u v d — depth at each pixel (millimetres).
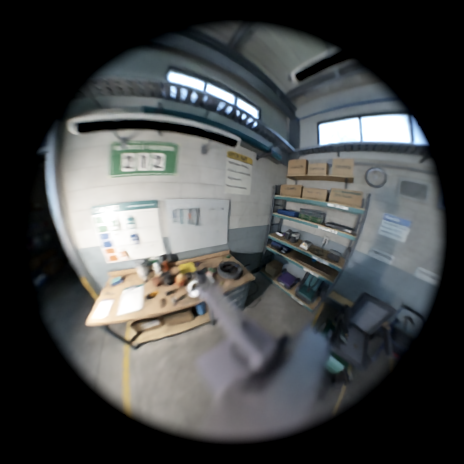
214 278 1016
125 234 716
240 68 443
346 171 788
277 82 718
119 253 708
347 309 548
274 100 938
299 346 177
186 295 758
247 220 1583
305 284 1547
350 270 992
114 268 699
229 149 1046
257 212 1652
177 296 727
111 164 461
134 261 836
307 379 83
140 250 846
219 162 1048
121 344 447
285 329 994
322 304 1273
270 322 1127
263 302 1484
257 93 897
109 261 647
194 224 1127
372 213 702
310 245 1455
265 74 567
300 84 617
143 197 746
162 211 897
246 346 220
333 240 1244
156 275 900
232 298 1018
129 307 476
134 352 449
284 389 76
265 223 1863
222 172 1113
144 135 533
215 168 1051
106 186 497
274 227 2084
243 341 237
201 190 1057
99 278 586
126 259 753
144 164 647
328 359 374
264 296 1608
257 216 1682
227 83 649
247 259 1907
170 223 969
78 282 733
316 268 1236
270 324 1096
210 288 464
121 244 708
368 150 506
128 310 451
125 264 776
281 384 90
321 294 1347
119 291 562
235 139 642
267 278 2035
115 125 210
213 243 1354
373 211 687
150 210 813
